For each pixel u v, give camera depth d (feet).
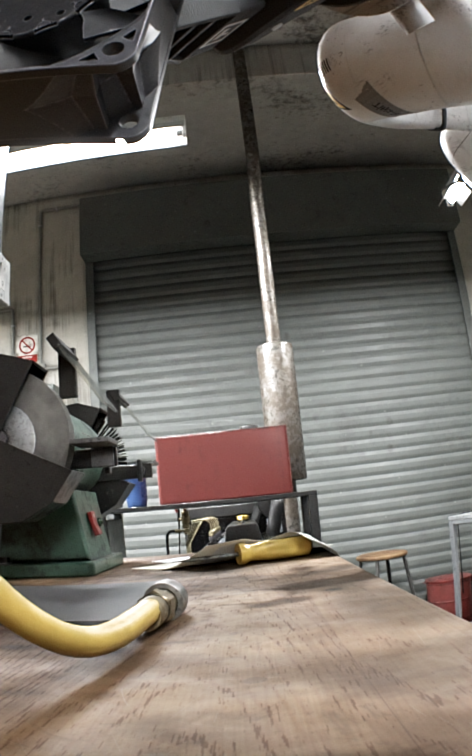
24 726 0.517
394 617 0.948
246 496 6.720
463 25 0.953
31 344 13.385
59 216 13.975
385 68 1.098
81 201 13.175
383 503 12.393
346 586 1.385
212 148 12.852
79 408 3.050
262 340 13.203
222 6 0.654
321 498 12.447
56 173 13.020
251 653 0.828
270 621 1.063
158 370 13.086
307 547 2.300
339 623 0.969
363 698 0.559
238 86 8.917
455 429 12.687
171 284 13.518
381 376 12.972
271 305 8.578
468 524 12.235
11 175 12.761
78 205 13.944
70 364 2.223
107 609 1.293
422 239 13.609
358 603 1.135
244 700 0.605
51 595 1.579
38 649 0.914
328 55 1.158
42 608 1.331
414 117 1.447
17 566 2.210
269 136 12.573
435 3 0.962
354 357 13.058
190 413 12.898
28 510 1.955
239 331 13.254
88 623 1.146
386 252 13.564
